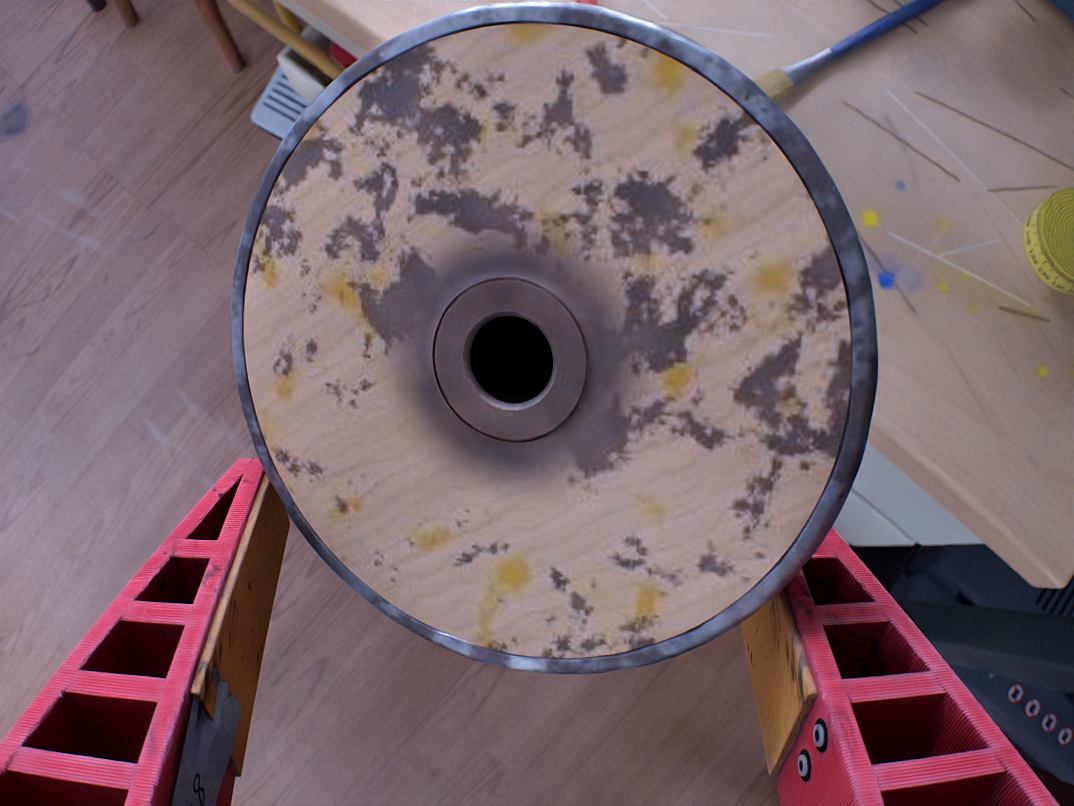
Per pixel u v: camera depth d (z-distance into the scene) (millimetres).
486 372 99
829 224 79
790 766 91
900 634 89
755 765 1028
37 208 1165
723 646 1057
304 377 103
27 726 74
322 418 103
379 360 99
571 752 1033
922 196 380
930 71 392
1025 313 370
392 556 104
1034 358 366
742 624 111
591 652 98
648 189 84
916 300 371
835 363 82
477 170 90
